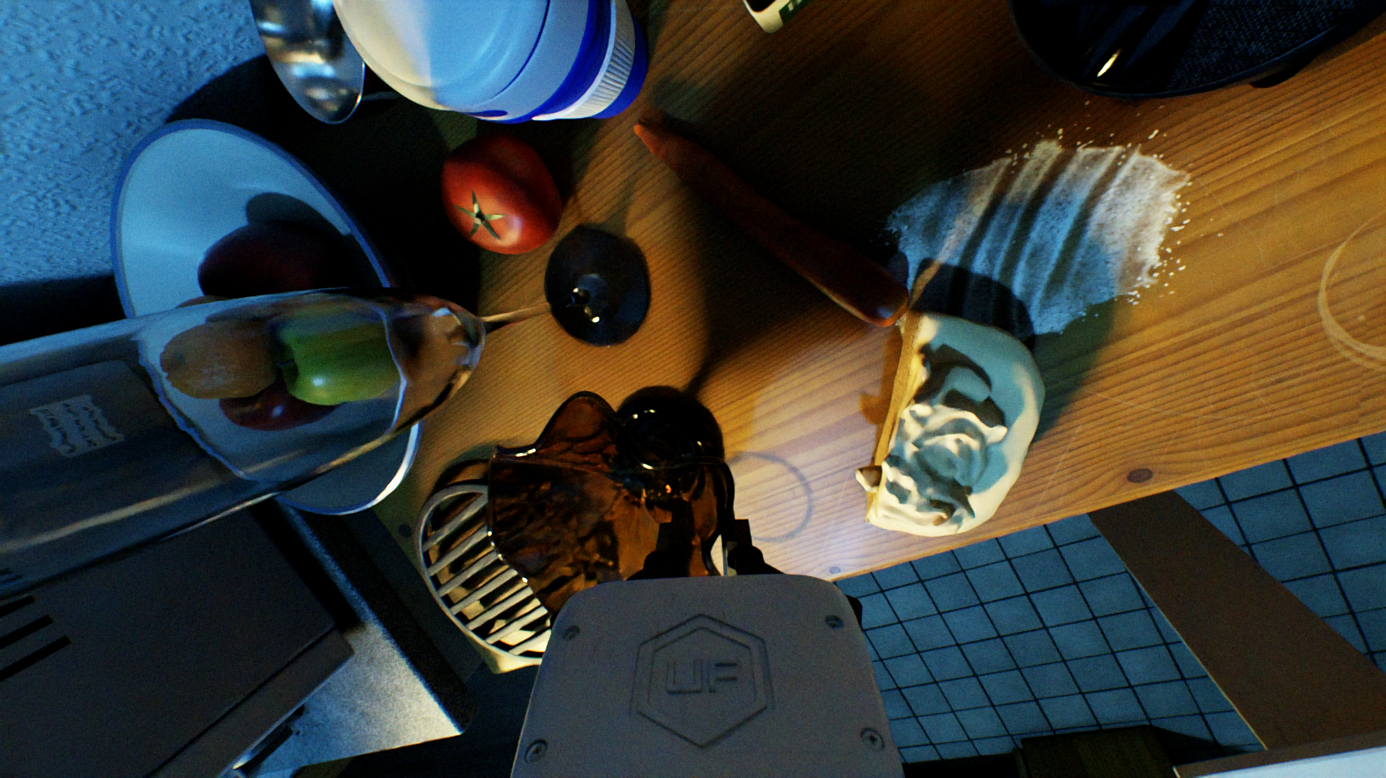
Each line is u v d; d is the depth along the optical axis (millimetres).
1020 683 1256
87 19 231
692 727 120
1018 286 237
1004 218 231
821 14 227
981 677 1285
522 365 343
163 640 338
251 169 298
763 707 123
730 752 113
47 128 266
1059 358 242
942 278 247
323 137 333
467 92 162
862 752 113
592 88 210
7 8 212
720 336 292
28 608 299
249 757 372
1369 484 911
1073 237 225
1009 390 224
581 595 166
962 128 225
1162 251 217
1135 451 245
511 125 290
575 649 145
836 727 118
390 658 442
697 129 259
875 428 281
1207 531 547
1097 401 243
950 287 247
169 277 335
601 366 324
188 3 249
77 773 288
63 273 364
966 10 211
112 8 233
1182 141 204
